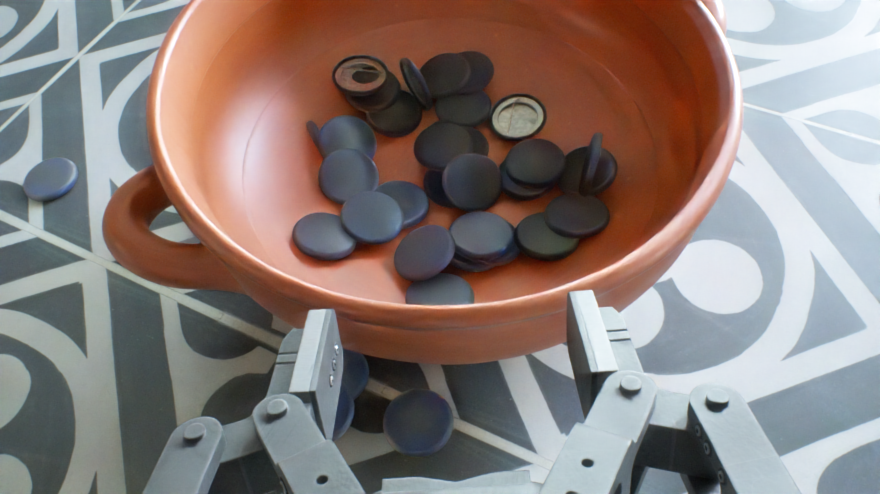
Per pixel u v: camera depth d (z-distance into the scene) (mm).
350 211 363
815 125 412
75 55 490
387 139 408
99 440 334
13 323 372
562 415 326
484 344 273
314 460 150
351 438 327
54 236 403
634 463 173
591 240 354
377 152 403
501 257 348
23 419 342
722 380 330
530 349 286
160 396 344
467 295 333
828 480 302
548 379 336
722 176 281
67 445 333
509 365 342
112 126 449
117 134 444
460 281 341
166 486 154
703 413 160
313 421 167
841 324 342
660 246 263
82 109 459
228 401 340
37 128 452
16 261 395
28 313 375
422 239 352
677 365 336
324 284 339
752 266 363
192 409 339
